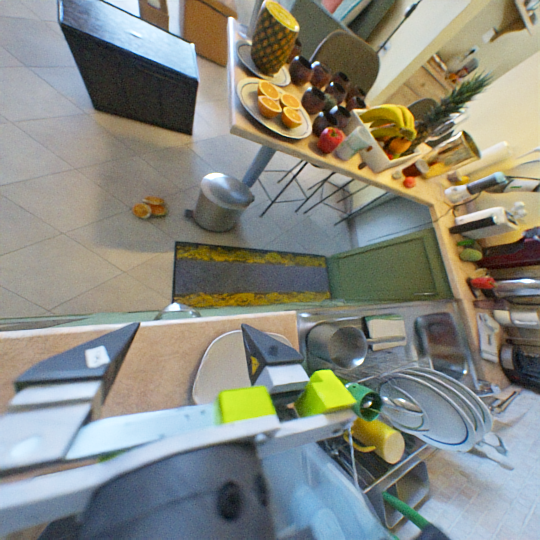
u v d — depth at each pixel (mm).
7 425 59
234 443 64
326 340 445
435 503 416
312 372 492
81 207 1045
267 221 1593
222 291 1283
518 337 1019
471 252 938
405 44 1628
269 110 522
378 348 602
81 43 885
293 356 115
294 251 1651
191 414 77
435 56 1667
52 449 56
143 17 1442
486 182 953
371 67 865
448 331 920
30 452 54
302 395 105
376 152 732
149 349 316
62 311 918
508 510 400
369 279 1357
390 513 385
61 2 840
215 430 64
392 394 486
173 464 54
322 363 512
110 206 1108
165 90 1120
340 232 1987
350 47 764
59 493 50
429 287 1036
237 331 371
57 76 1138
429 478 472
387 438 405
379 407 406
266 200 1642
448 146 843
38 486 50
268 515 54
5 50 1052
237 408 74
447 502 418
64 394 68
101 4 922
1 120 977
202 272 1252
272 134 567
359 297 1415
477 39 1719
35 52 1115
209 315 589
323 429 89
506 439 588
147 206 1124
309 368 488
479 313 919
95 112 1187
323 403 91
